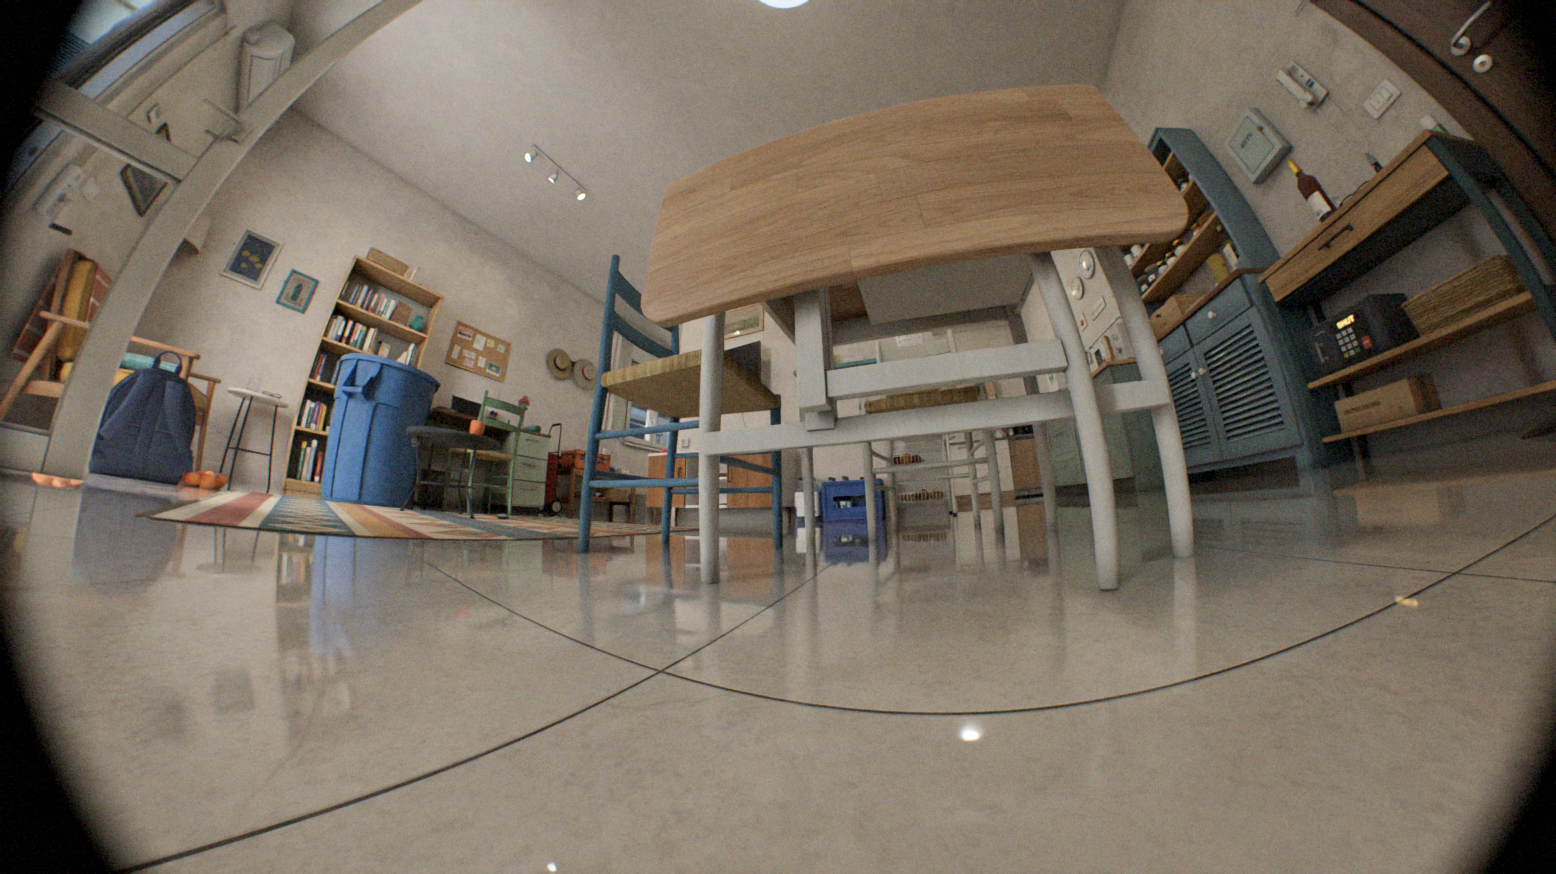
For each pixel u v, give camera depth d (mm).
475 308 2569
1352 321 374
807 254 413
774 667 215
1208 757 51
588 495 749
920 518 1937
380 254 1522
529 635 221
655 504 2628
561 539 933
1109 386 341
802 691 180
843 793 93
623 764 102
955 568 506
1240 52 468
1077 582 315
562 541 886
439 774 61
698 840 68
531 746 97
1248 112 564
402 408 1378
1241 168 753
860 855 62
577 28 1207
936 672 188
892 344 2705
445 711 98
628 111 1859
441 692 111
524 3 955
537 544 767
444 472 2006
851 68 1692
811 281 405
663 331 5126
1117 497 1455
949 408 407
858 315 1111
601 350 841
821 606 367
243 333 742
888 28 1407
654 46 1443
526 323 3141
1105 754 78
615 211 2778
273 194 760
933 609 321
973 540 798
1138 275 1716
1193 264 1223
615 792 84
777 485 1000
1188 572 233
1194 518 472
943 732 125
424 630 172
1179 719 76
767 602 389
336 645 102
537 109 1648
